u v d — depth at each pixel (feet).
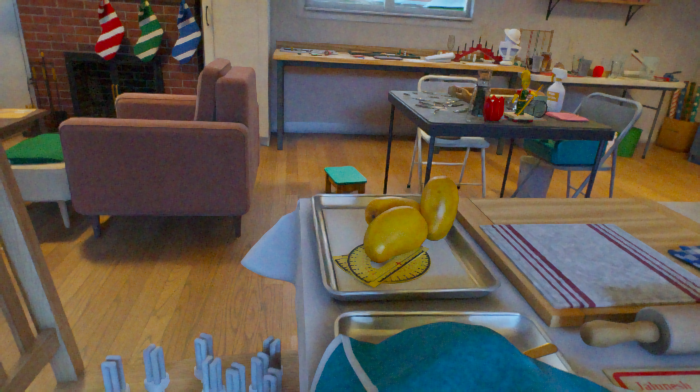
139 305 5.722
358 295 1.800
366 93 14.467
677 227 2.673
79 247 6.977
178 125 6.698
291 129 14.583
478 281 2.063
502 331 1.728
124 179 6.814
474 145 8.719
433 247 2.339
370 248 2.092
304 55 11.741
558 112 7.331
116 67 12.250
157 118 8.743
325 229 2.481
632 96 15.679
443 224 2.334
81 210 6.932
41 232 7.350
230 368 2.364
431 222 2.331
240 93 6.951
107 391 2.401
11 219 2.224
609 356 1.648
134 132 6.579
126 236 7.400
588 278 2.025
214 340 5.201
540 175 9.753
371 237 2.102
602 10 14.403
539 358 1.599
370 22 13.638
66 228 7.532
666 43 15.096
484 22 14.081
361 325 1.674
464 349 1.175
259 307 5.836
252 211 8.636
